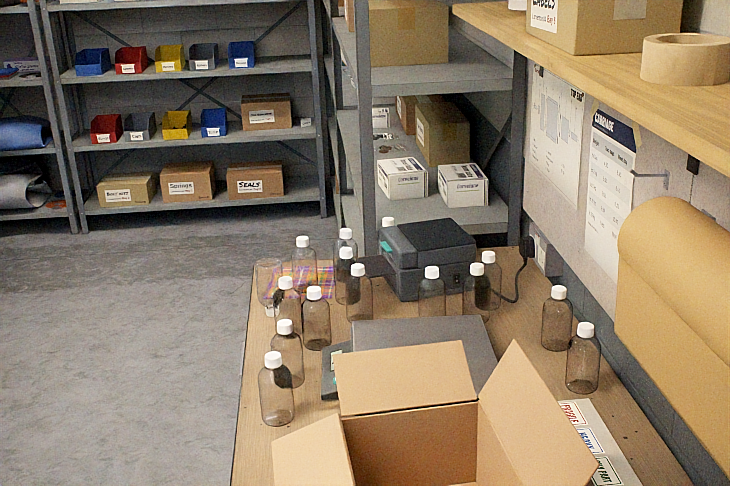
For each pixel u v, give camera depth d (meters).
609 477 1.256
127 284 4.149
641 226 1.027
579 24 1.144
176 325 3.710
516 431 1.083
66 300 3.997
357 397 1.203
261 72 4.583
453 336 1.631
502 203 2.336
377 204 2.365
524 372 1.122
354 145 2.979
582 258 1.655
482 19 1.592
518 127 2.092
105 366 3.388
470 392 1.218
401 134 3.104
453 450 1.240
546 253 1.881
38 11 4.765
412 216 2.262
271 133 4.773
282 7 4.889
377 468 1.229
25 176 4.783
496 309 1.825
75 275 4.278
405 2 2.323
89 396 3.176
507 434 1.100
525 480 1.022
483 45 2.569
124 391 3.202
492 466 1.162
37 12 4.372
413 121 3.067
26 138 4.580
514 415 1.102
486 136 2.614
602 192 1.508
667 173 1.232
